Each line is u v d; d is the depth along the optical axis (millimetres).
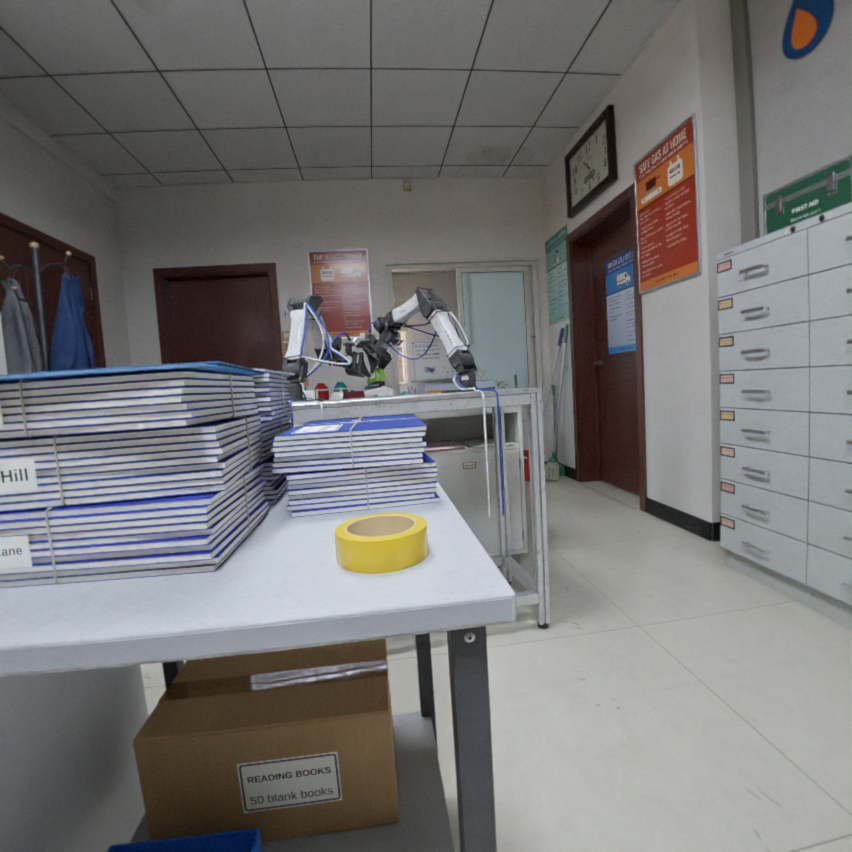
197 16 2107
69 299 2233
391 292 4124
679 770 985
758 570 1836
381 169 3841
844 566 1438
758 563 1835
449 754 1086
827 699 1150
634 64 2629
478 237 4153
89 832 683
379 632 335
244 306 4053
